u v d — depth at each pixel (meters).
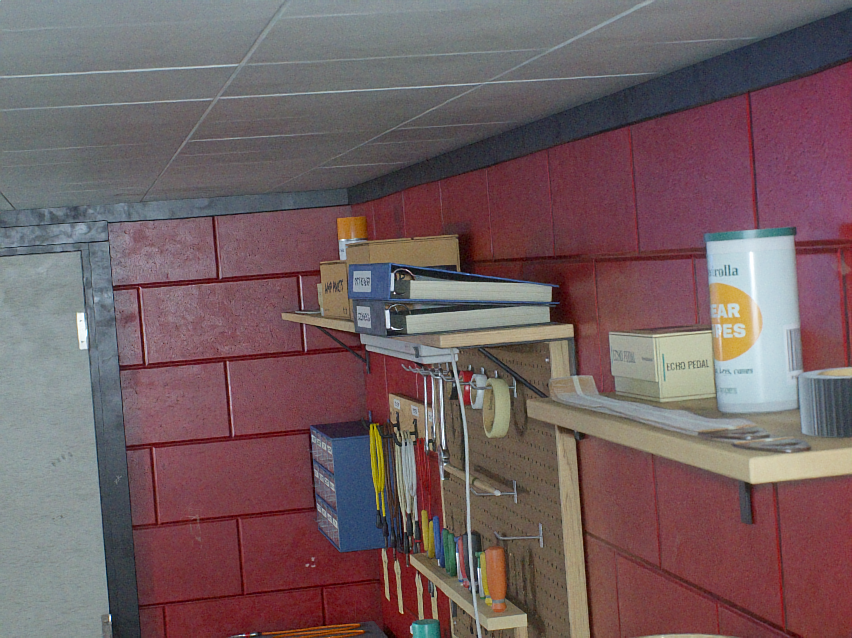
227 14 1.331
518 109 2.439
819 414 1.424
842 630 1.733
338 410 4.601
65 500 4.473
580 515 2.624
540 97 2.272
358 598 4.621
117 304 4.488
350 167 3.592
